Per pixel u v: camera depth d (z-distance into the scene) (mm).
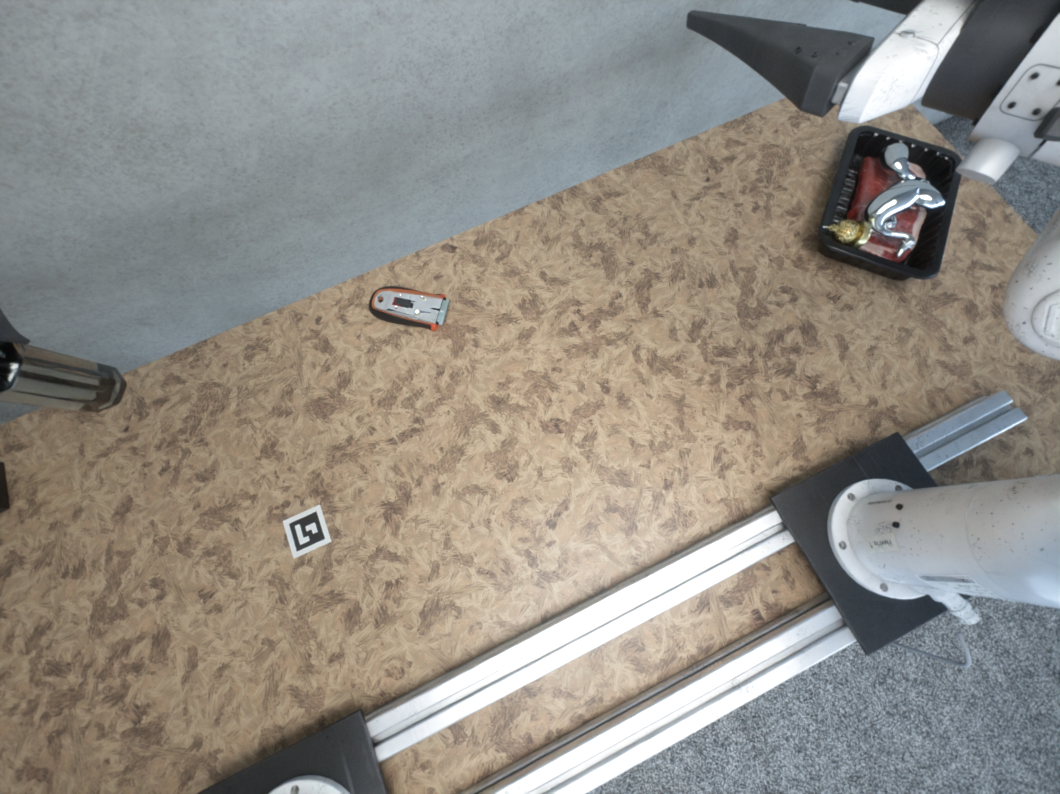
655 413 597
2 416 832
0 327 327
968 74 218
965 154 1571
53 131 551
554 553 551
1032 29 199
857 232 604
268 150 684
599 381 612
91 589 554
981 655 1138
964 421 542
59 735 510
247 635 534
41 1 453
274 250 858
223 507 578
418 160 815
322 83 632
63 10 465
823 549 500
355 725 465
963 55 216
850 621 479
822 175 696
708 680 472
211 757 500
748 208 683
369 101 682
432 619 533
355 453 593
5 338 340
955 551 367
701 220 679
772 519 516
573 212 690
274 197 758
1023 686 1117
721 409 596
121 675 526
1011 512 327
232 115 620
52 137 556
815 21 924
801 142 715
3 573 562
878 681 1128
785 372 608
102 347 891
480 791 470
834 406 593
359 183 805
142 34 507
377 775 452
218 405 617
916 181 621
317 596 544
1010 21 203
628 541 552
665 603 494
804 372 607
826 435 582
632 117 946
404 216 922
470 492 574
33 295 731
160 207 691
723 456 578
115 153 601
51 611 548
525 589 540
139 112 571
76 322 813
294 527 568
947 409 587
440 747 497
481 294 654
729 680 472
